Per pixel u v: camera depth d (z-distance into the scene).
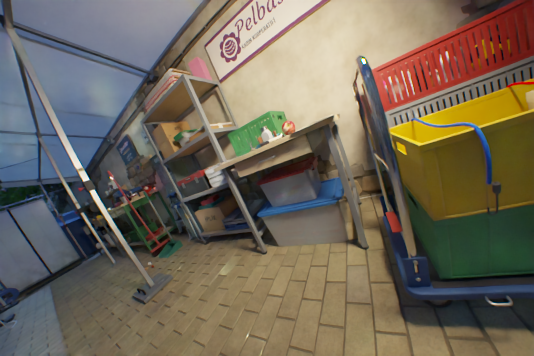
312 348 0.530
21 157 2.438
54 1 0.947
